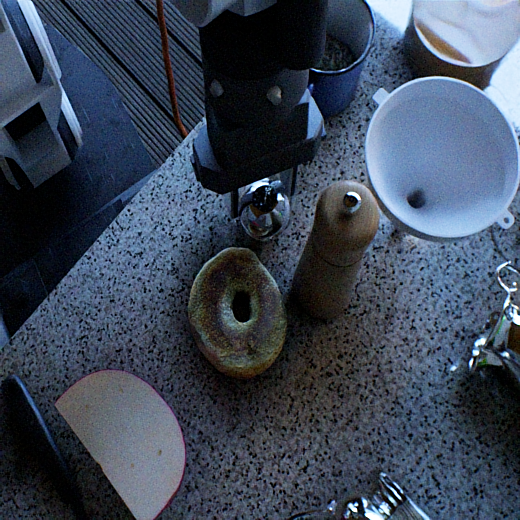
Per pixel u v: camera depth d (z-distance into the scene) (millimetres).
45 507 604
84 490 602
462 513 537
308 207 642
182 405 608
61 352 647
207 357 598
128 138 1535
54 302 664
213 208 661
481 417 556
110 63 1815
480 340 568
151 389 561
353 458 566
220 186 562
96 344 642
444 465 550
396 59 672
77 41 1859
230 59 459
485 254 596
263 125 514
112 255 667
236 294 630
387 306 599
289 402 590
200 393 608
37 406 625
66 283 668
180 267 649
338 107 650
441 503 542
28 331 660
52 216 1512
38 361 648
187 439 598
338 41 677
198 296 609
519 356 519
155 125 1727
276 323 587
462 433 555
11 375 637
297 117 528
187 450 595
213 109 536
